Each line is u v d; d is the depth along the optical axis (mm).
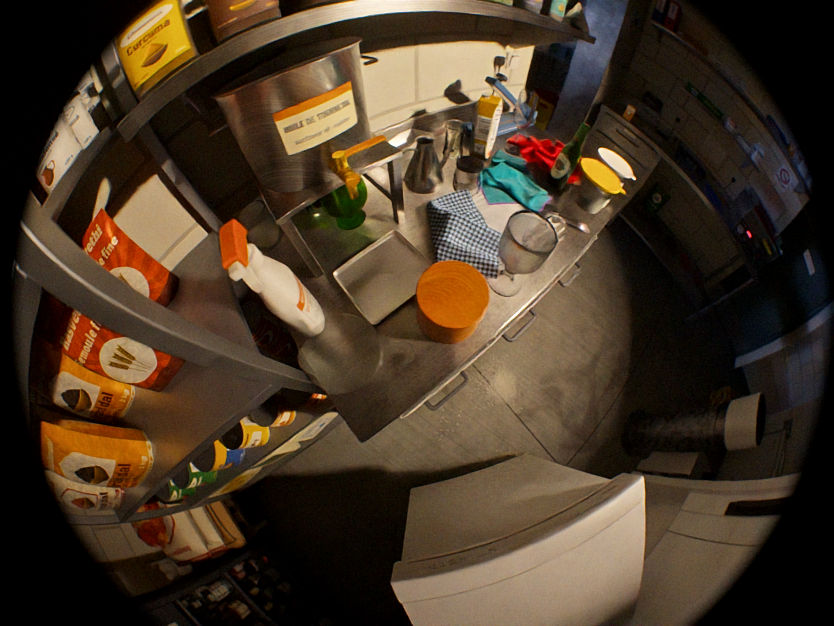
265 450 648
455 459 1160
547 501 541
